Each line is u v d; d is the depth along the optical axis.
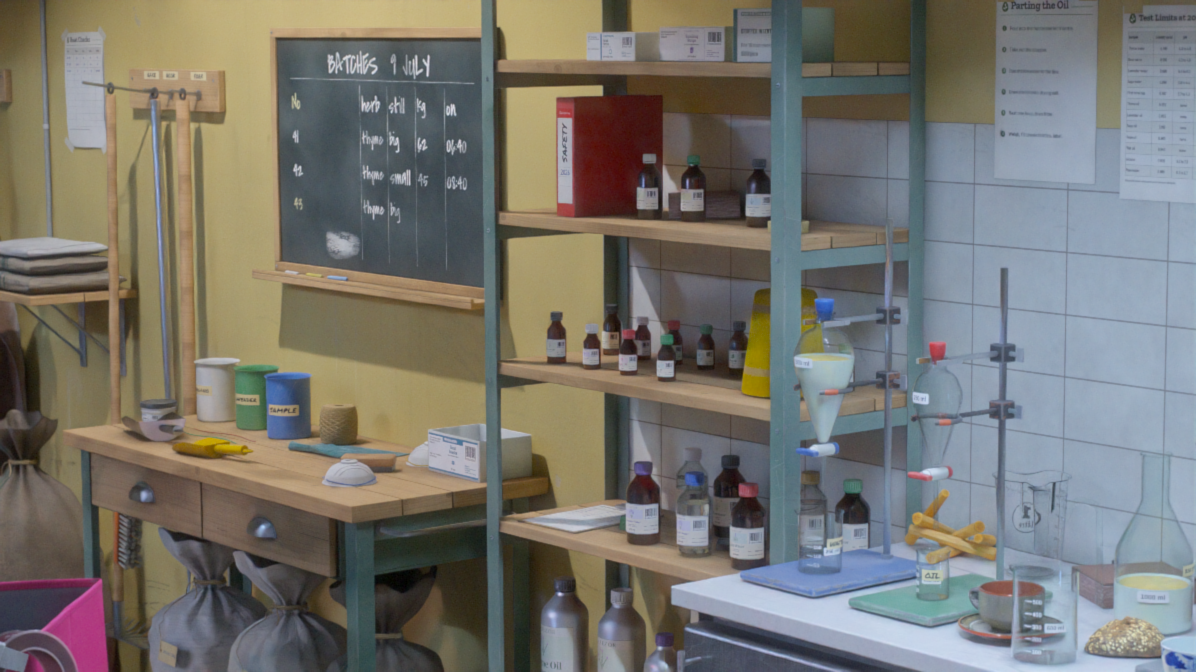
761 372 4.207
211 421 5.823
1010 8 4.037
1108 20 3.886
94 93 6.483
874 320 4.339
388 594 5.104
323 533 4.944
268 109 5.830
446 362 5.354
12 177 6.900
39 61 6.716
